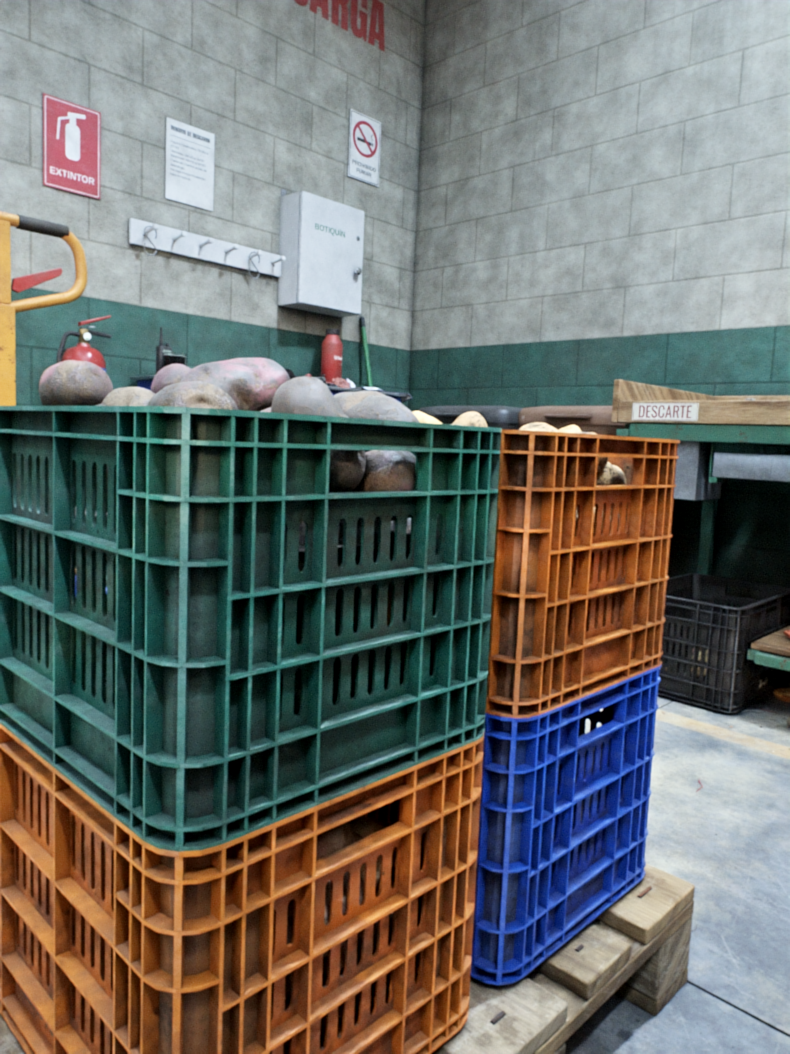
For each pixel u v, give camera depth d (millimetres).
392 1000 701
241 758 541
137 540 521
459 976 751
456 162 3701
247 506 523
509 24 3456
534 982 848
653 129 3006
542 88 3349
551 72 3315
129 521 542
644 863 1051
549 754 850
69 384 808
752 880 1327
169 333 2989
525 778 823
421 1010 733
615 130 3118
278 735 566
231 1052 566
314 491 573
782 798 1650
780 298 2707
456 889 753
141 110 2819
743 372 2806
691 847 1429
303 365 3476
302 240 3216
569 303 3300
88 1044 641
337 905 636
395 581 647
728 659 2150
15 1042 734
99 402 830
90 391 816
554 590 809
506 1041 762
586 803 932
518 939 839
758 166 2740
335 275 3363
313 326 3495
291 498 541
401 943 691
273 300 3323
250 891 567
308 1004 605
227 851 548
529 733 812
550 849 856
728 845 1442
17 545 708
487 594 742
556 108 3305
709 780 1724
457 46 3668
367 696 636
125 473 536
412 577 662
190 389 563
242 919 549
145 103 2827
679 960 1035
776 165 2698
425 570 653
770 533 2763
